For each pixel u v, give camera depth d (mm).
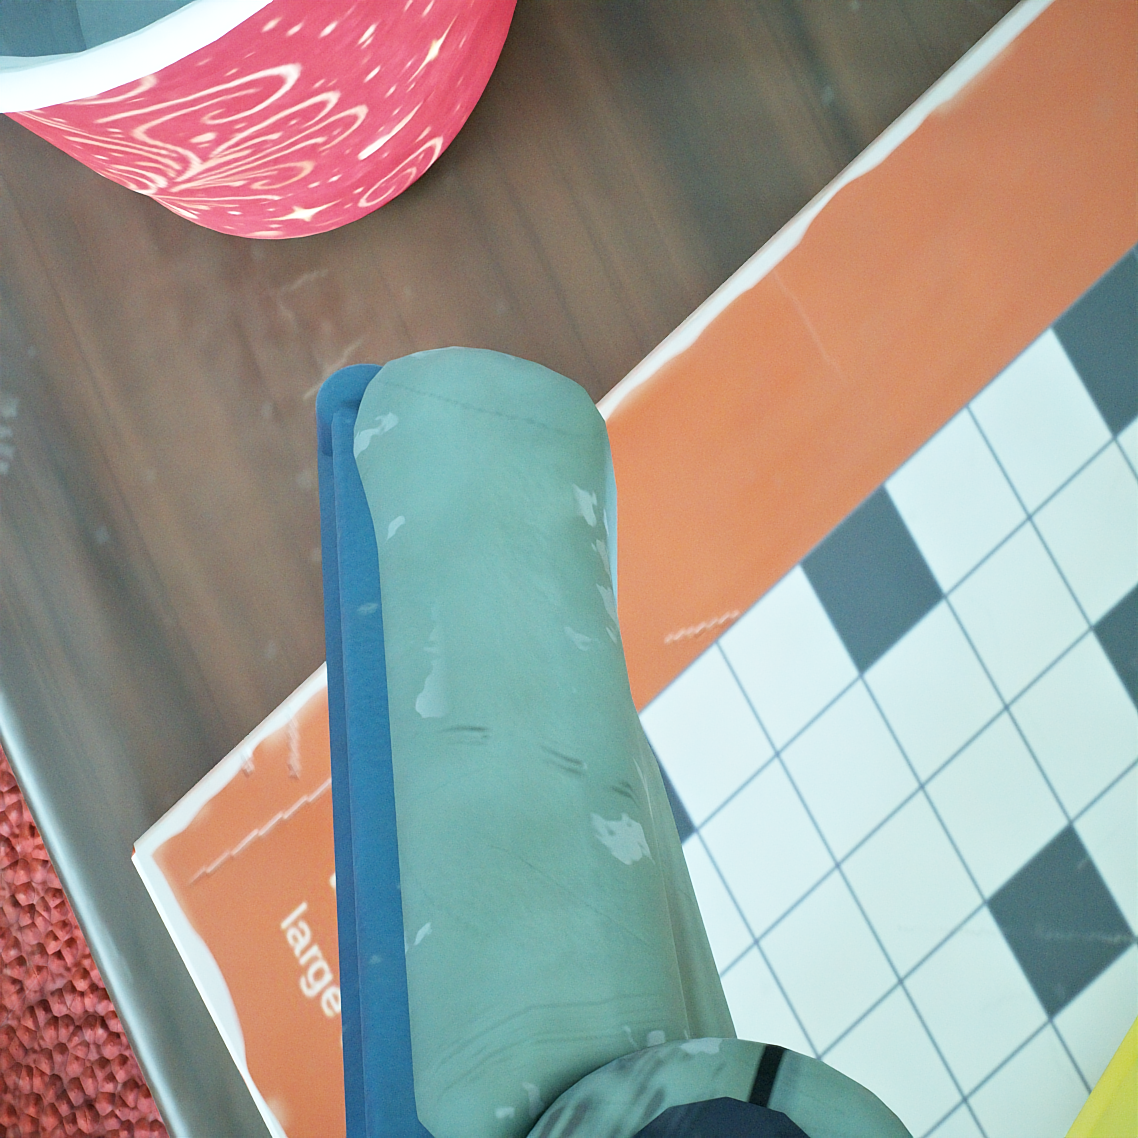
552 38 279
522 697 106
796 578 264
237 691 278
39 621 280
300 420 279
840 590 263
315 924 266
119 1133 913
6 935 922
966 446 263
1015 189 264
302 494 279
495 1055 92
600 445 119
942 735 261
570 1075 92
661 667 265
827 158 276
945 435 263
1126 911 258
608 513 119
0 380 283
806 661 263
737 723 263
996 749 261
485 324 278
